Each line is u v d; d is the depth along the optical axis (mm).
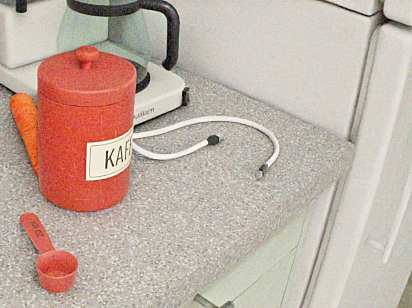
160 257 665
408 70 786
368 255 1000
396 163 906
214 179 784
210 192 761
